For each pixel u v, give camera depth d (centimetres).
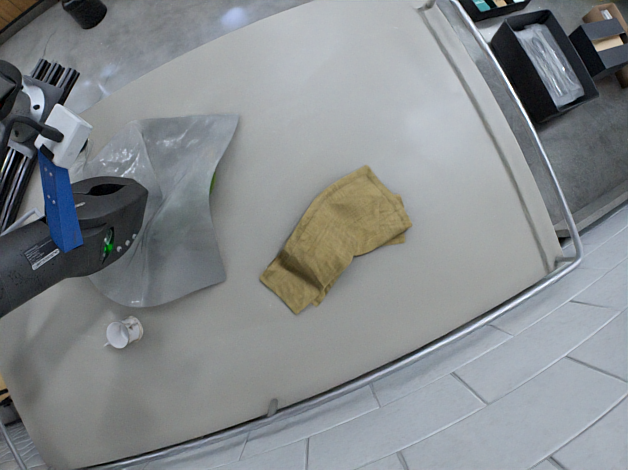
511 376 31.4
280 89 48.1
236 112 48.0
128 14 158.0
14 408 149.4
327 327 46.9
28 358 46.5
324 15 48.6
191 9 157.9
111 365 46.6
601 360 24.8
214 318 46.9
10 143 45.2
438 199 47.6
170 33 157.3
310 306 47.0
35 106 43.9
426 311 47.0
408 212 47.5
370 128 47.9
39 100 44.1
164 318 46.9
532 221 47.5
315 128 47.9
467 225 47.5
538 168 68.0
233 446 43.6
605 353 25.3
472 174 47.7
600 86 69.0
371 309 47.0
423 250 47.3
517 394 28.0
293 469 32.7
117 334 45.2
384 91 48.2
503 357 36.0
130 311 46.9
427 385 39.0
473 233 47.4
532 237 47.4
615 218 58.2
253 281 47.1
